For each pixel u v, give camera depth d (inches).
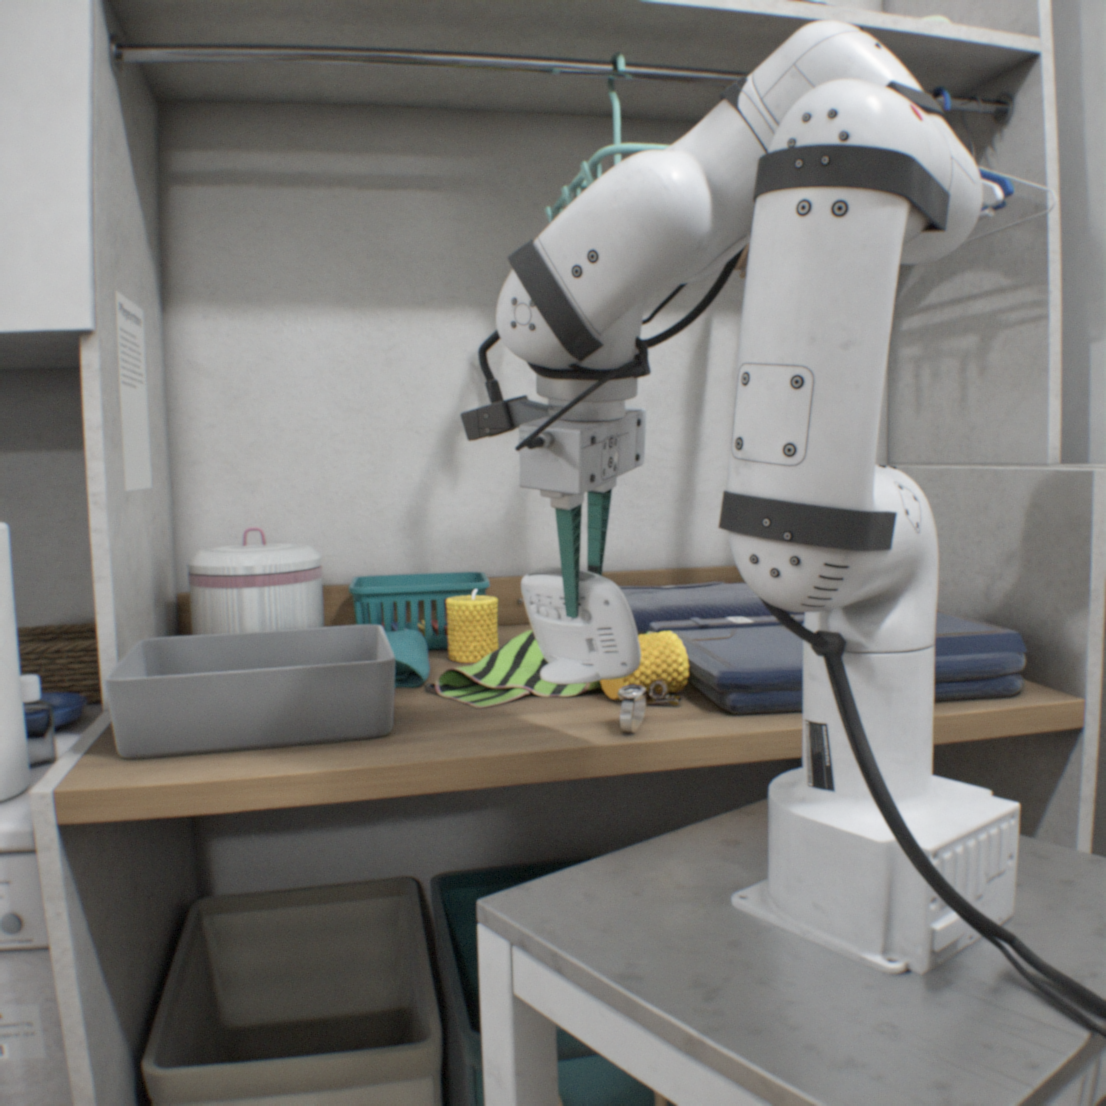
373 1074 36.32
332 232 53.10
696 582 58.92
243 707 32.68
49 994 30.80
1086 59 46.44
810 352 19.13
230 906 49.83
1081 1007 19.76
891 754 23.25
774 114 23.17
